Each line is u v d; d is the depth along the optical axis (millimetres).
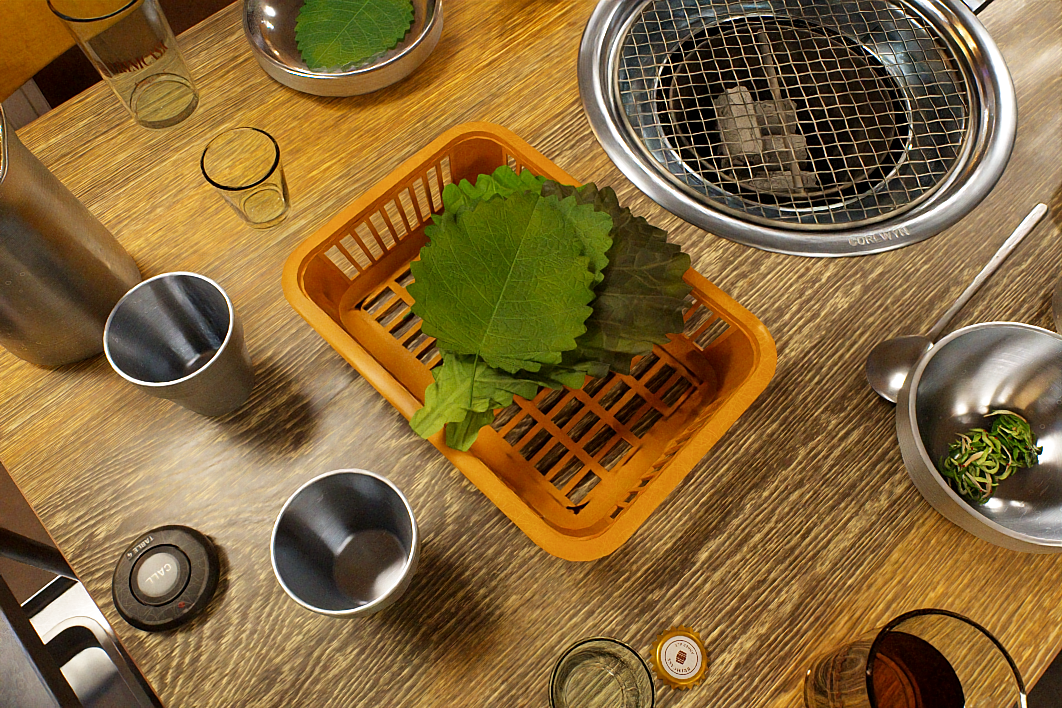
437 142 523
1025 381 473
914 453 426
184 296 465
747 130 649
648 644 435
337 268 510
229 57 626
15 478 480
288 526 397
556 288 443
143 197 569
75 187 573
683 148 592
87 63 1600
